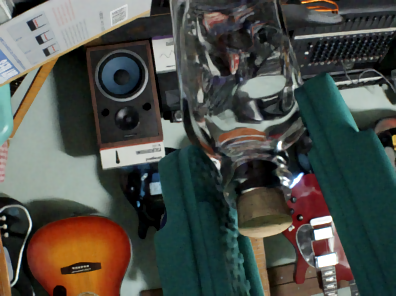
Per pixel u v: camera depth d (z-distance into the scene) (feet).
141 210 6.461
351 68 6.955
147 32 6.048
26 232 6.350
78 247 6.091
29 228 6.112
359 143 0.373
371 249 0.328
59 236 6.066
